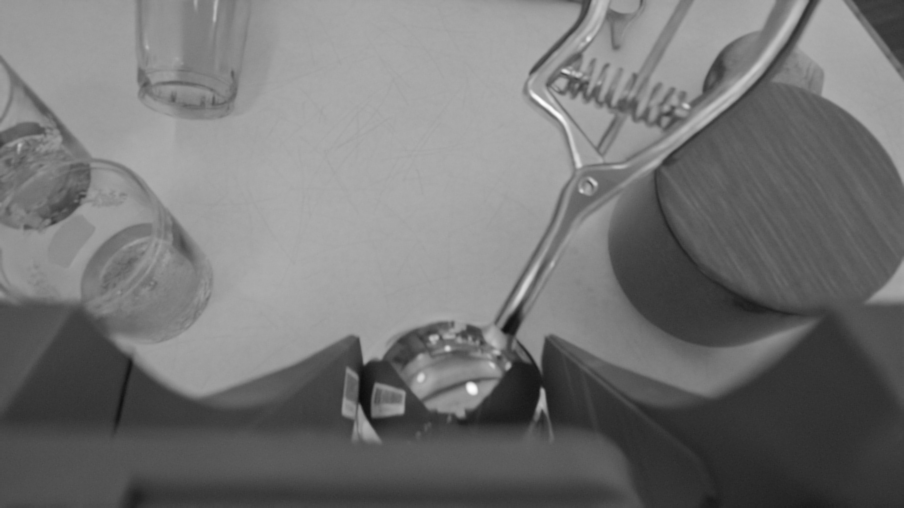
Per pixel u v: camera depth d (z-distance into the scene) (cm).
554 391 14.0
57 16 45.0
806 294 27.2
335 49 44.9
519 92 44.1
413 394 14.1
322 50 44.8
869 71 46.3
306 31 45.4
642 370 36.8
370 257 38.9
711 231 28.1
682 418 7.1
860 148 30.2
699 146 29.9
